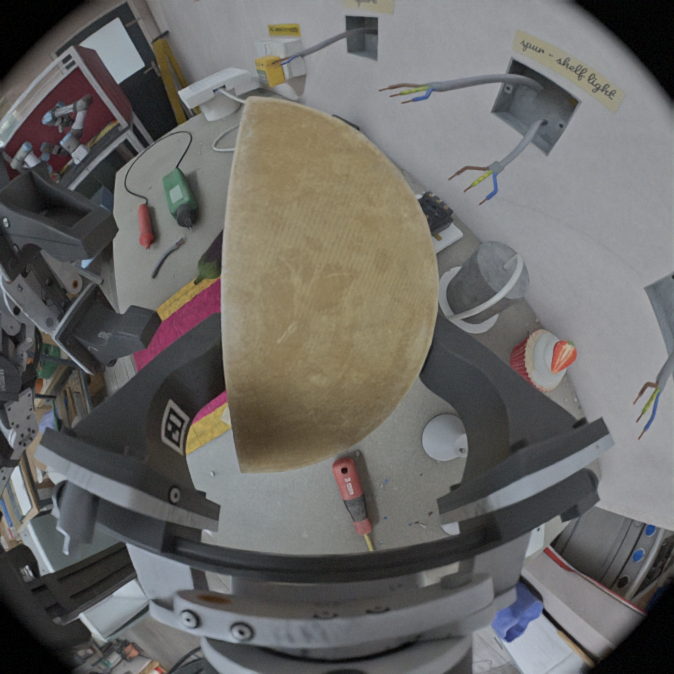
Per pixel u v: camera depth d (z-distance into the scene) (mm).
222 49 370
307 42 201
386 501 214
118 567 166
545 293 213
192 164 354
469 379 72
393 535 203
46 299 79
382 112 248
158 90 1170
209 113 377
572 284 169
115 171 1363
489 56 76
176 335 267
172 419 64
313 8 120
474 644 585
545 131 110
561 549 616
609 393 157
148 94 1138
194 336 77
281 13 149
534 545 165
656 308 76
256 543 210
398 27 103
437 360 79
